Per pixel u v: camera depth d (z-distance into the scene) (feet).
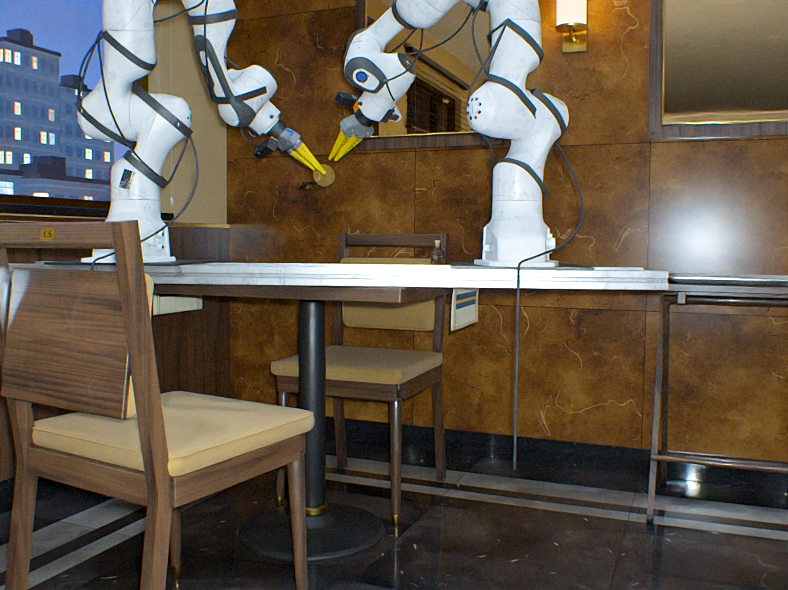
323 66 10.265
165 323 9.727
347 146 6.990
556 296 9.259
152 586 4.179
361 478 8.797
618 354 9.019
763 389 8.432
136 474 4.319
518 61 5.244
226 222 10.993
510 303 9.482
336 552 6.553
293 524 5.377
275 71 10.550
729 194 8.449
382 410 10.235
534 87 9.207
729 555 6.603
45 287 4.514
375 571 6.283
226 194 10.968
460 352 9.769
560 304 9.247
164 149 5.620
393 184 9.981
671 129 8.574
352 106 6.797
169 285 5.799
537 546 6.828
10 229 4.463
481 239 9.575
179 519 6.059
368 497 8.137
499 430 9.633
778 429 8.395
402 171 9.923
